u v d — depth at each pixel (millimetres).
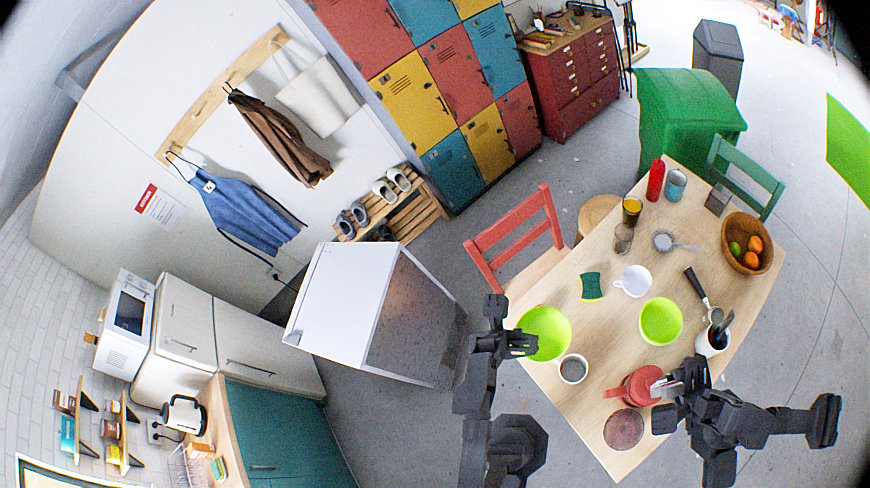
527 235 1121
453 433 1533
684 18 2025
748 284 583
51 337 709
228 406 1158
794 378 666
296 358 1956
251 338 1674
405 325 1203
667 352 667
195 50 907
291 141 1399
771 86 1161
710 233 713
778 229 989
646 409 633
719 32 898
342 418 1865
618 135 1854
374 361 1039
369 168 1932
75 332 901
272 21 1023
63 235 903
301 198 1817
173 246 1486
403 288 1178
